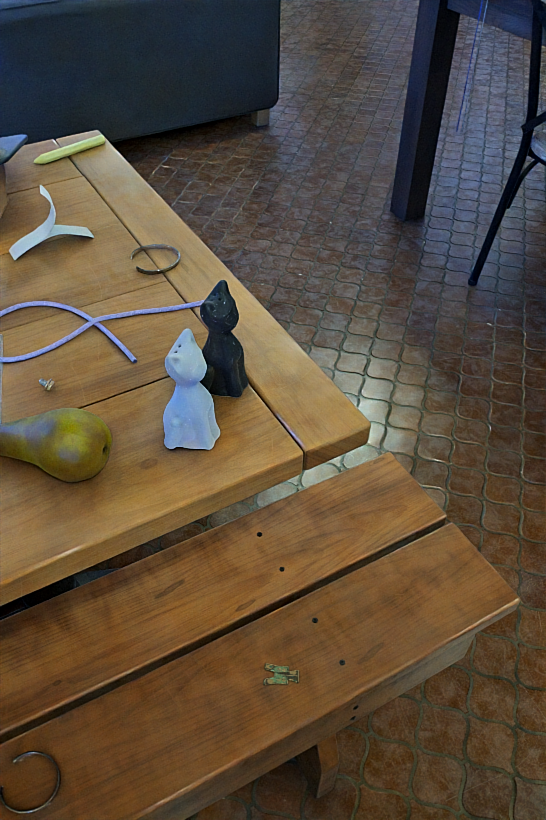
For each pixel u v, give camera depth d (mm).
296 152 2728
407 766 1108
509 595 831
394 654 777
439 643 787
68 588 1146
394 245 2234
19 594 528
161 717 725
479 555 872
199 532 1434
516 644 1260
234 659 772
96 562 552
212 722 722
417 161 2192
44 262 813
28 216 891
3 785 675
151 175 2580
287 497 936
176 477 581
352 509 923
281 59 3518
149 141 2793
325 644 786
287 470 607
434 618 809
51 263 812
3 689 744
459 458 1583
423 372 1793
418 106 2077
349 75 3360
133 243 844
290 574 851
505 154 2734
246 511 1473
